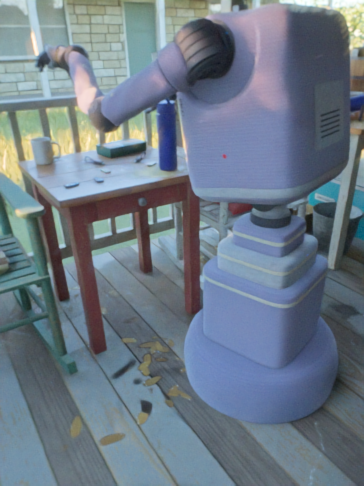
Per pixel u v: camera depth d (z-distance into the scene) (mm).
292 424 1317
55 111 7766
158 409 1375
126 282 2118
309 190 1009
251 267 1212
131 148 1763
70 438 1278
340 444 1244
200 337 1427
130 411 1369
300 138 925
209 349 1370
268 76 871
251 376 1266
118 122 1038
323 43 939
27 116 7150
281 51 843
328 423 1313
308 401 1302
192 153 1087
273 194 983
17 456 1225
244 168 999
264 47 852
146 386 1468
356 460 1195
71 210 1316
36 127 6088
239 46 895
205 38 850
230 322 1314
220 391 1307
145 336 1722
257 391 1255
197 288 1797
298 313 1220
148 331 1751
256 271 1208
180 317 1838
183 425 1315
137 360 1592
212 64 877
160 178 1436
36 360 1600
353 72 2435
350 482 1136
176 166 1517
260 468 1177
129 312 1879
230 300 1273
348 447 1234
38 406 1395
